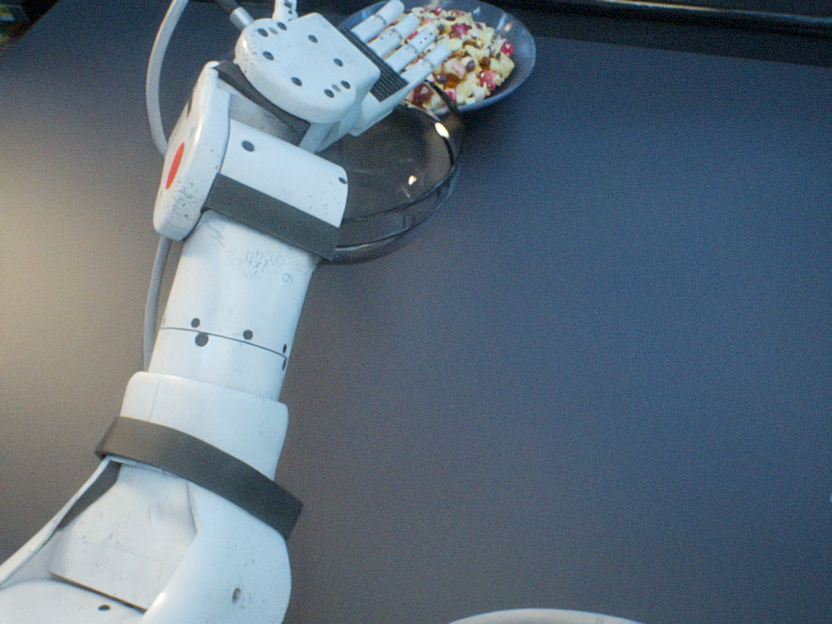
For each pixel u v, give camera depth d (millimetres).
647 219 699
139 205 724
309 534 507
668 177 737
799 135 777
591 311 629
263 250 398
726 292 640
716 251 671
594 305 633
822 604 470
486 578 485
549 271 659
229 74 421
